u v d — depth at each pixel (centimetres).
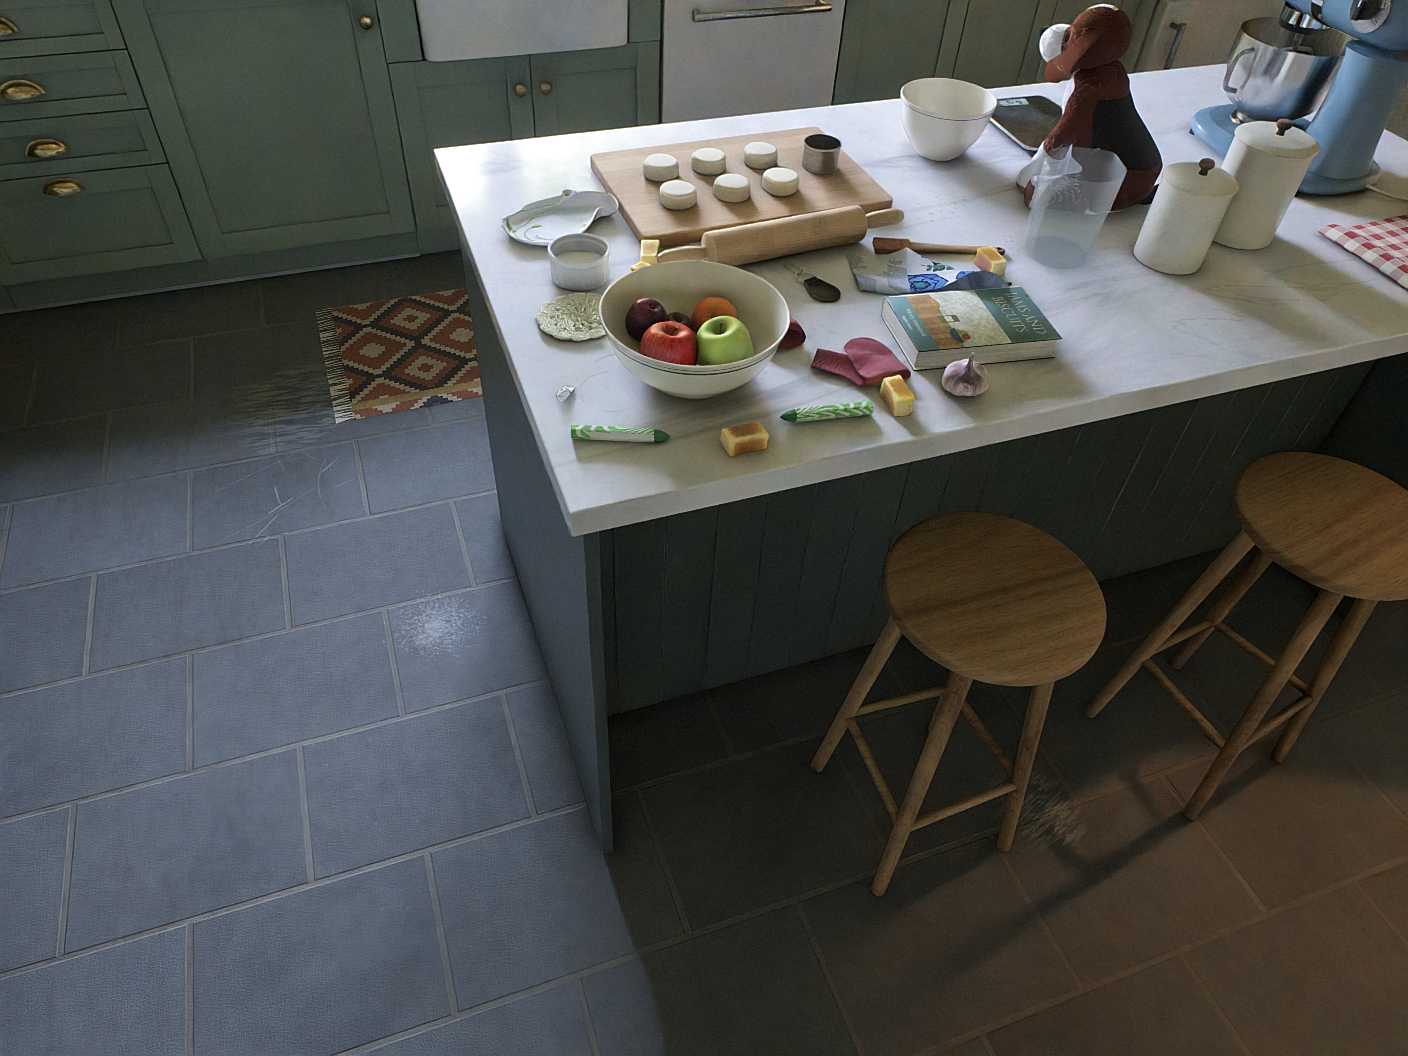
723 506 164.1
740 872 174.9
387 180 290.8
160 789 181.5
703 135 179.0
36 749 186.3
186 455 246.0
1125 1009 161.0
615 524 112.3
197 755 186.8
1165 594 226.6
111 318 286.2
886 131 183.6
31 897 166.4
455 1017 155.9
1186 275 150.8
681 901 170.8
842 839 180.2
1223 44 347.5
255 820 178.0
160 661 201.7
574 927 166.8
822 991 161.1
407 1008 156.6
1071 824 184.3
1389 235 161.6
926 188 167.7
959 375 123.8
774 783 187.8
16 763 184.0
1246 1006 162.1
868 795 186.8
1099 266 151.6
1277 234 161.5
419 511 235.5
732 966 163.3
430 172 293.6
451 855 174.9
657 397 123.8
